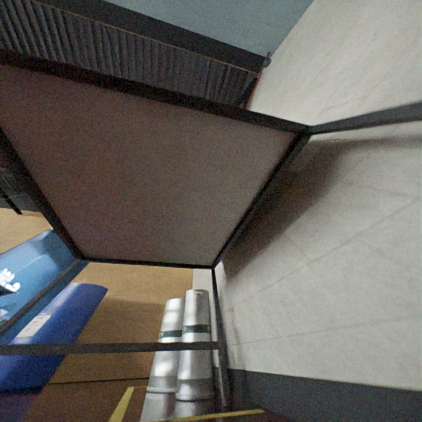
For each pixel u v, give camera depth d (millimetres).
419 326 263
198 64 2504
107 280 2270
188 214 789
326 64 683
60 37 2251
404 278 294
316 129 437
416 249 289
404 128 354
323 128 412
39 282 3937
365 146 428
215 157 567
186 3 1164
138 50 2373
